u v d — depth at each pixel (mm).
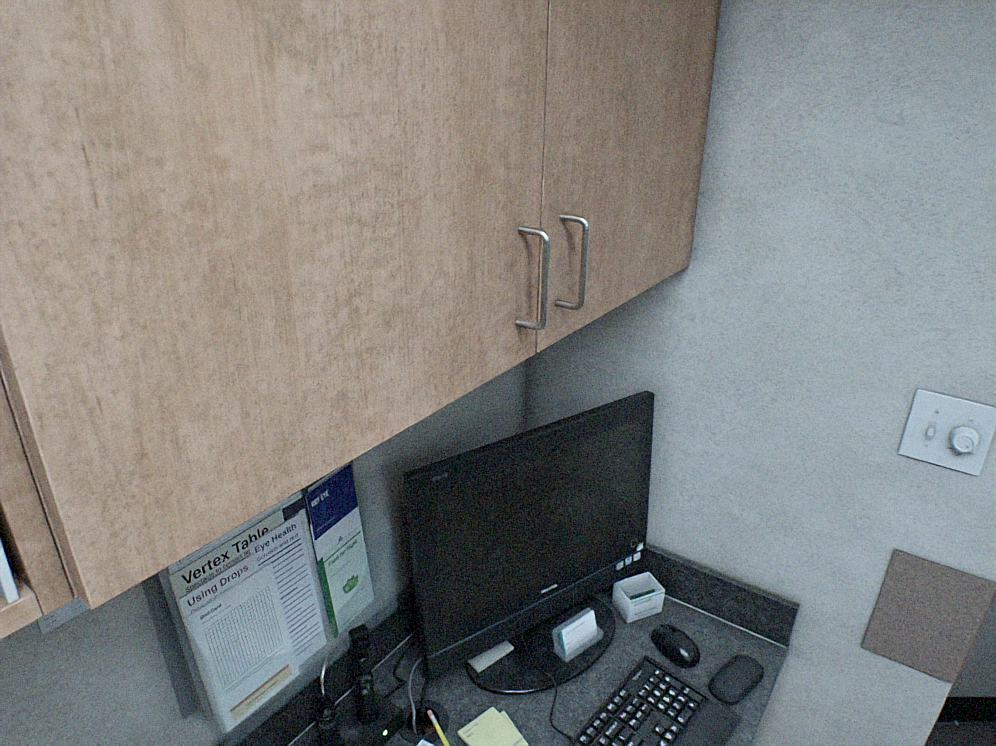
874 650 1164
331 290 486
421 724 1128
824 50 916
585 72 700
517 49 594
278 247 438
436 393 625
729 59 993
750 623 1284
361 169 480
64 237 327
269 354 454
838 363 1049
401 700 1142
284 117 416
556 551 1185
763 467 1183
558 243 744
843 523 1129
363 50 453
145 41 335
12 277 312
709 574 1303
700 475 1265
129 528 397
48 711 719
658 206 956
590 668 1211
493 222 631
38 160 309
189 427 416
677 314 1184
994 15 791
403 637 1260
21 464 355
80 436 359
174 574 783
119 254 353
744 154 1028
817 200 988
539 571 1174
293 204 439
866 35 880
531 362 1414
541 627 1288
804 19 917
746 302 1104
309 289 469
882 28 866
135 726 823
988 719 1969
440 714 1115
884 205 937
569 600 1249
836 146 949
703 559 1324
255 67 390
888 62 876
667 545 1365
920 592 1081
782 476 1168
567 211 742
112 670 777
